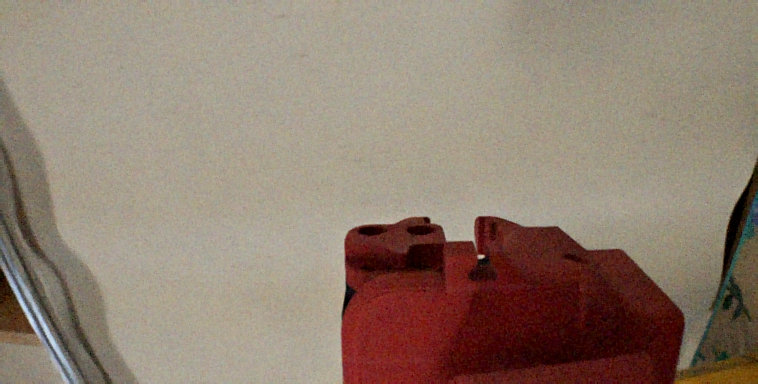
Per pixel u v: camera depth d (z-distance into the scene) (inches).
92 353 19.59
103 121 14.33
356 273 3.99
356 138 14.99
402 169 15.34
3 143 14.50
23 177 15.24
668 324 3.61
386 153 15.17
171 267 17.47
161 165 15.20
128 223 15.94
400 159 15.23
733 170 15.47
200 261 17.30
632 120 14.83
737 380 14.15
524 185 15.58
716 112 14.71
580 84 14.38
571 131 14.96
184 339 18.82
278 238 16.54
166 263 17.32
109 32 12.66
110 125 14.43
